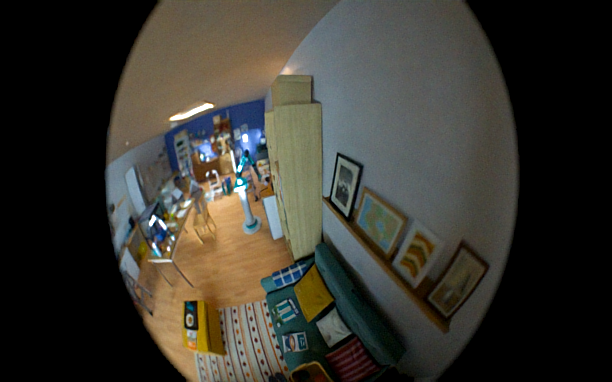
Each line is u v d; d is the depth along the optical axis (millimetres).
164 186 2335
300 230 1193
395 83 370
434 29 117
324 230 1322
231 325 817
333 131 858
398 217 465
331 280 860
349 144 733
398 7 188
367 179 645
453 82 145
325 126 940
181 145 3301
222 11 284
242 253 1891
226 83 1638
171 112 1285
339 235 1034
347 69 590
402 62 305
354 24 424
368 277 718
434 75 206
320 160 1054
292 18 595
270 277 1081
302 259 1365
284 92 814
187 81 799
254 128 5176
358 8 351
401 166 438
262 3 374
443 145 246
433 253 279
